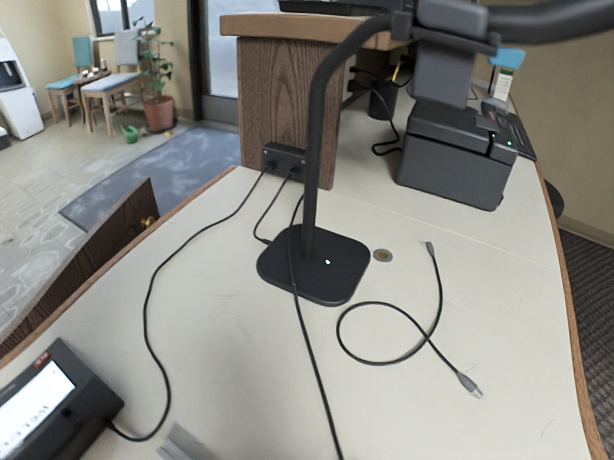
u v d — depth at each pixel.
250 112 0.553
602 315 1.260
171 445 0.230
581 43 1.242
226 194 0.559
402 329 0.365
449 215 0.542
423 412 0.286
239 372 0.316
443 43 0.198
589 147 1.480
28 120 2.659
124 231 0.674
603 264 1.559
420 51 0.221
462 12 0.178
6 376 0.266
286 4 0.443
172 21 2.277
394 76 0.835
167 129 2.609
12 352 0.287
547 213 0.572
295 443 0.262
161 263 0.422
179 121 2.809
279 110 0.526
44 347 0.300
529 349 0.335
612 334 1.172
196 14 2.196
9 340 0.374
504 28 0.183
